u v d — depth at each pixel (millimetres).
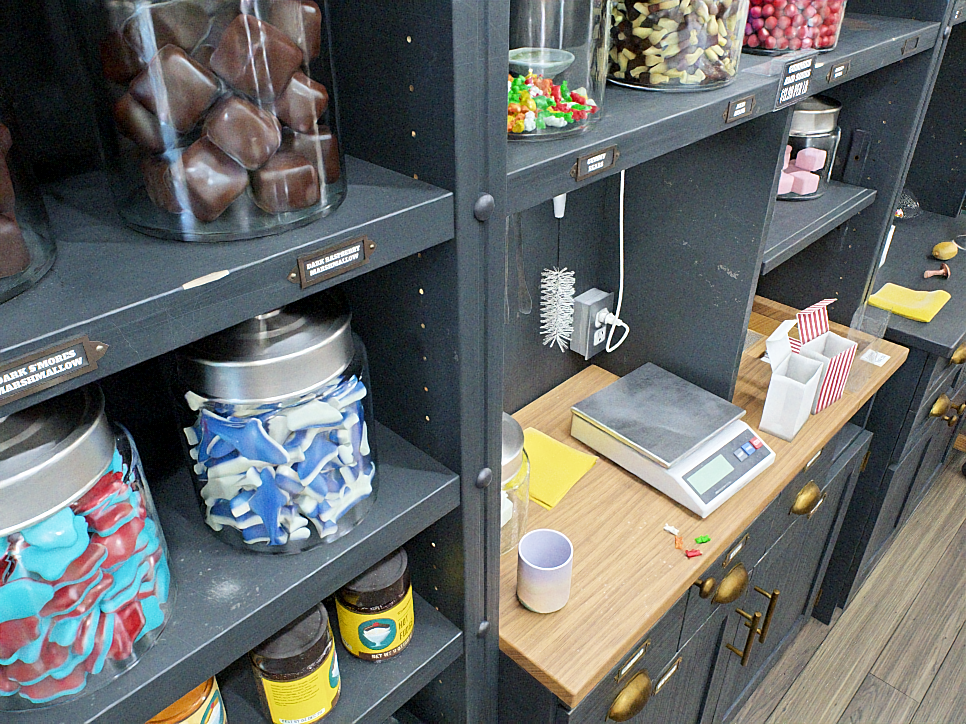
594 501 1186
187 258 511
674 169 1216
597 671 936
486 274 682
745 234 1173
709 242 1223
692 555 1085
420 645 892
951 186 2159
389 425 841
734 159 1138
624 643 969
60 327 434
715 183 1175
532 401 1417
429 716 1085
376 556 728
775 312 1717
